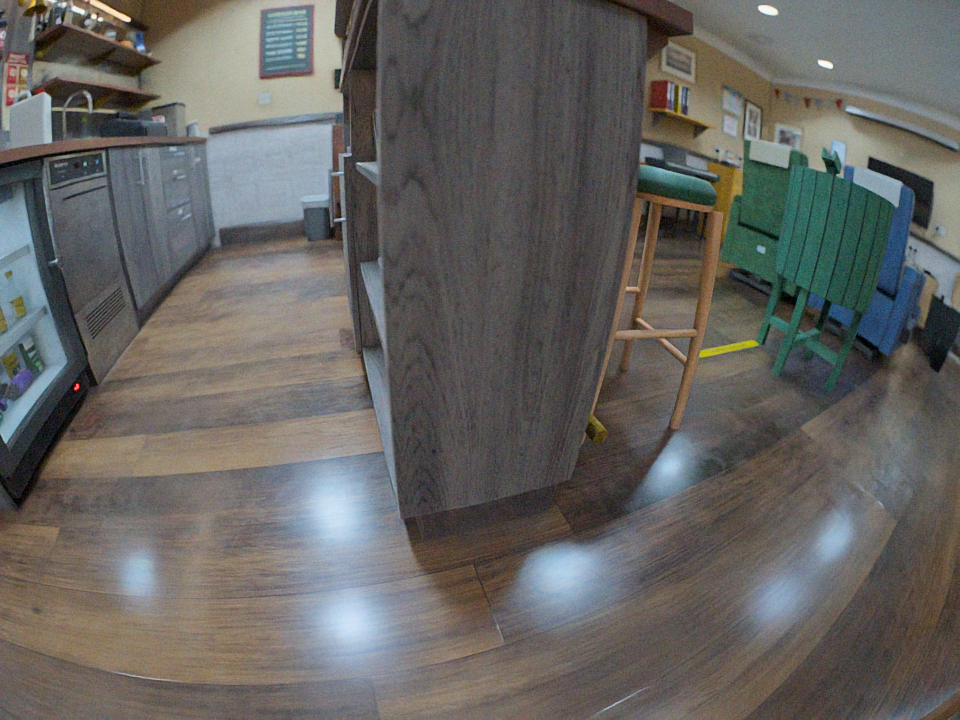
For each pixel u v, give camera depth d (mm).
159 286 1716
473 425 606
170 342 1417
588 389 641
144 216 1513
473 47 343
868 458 792
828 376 1262
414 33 322
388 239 432
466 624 575
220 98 2264
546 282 516
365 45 579
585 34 355
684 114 3025
